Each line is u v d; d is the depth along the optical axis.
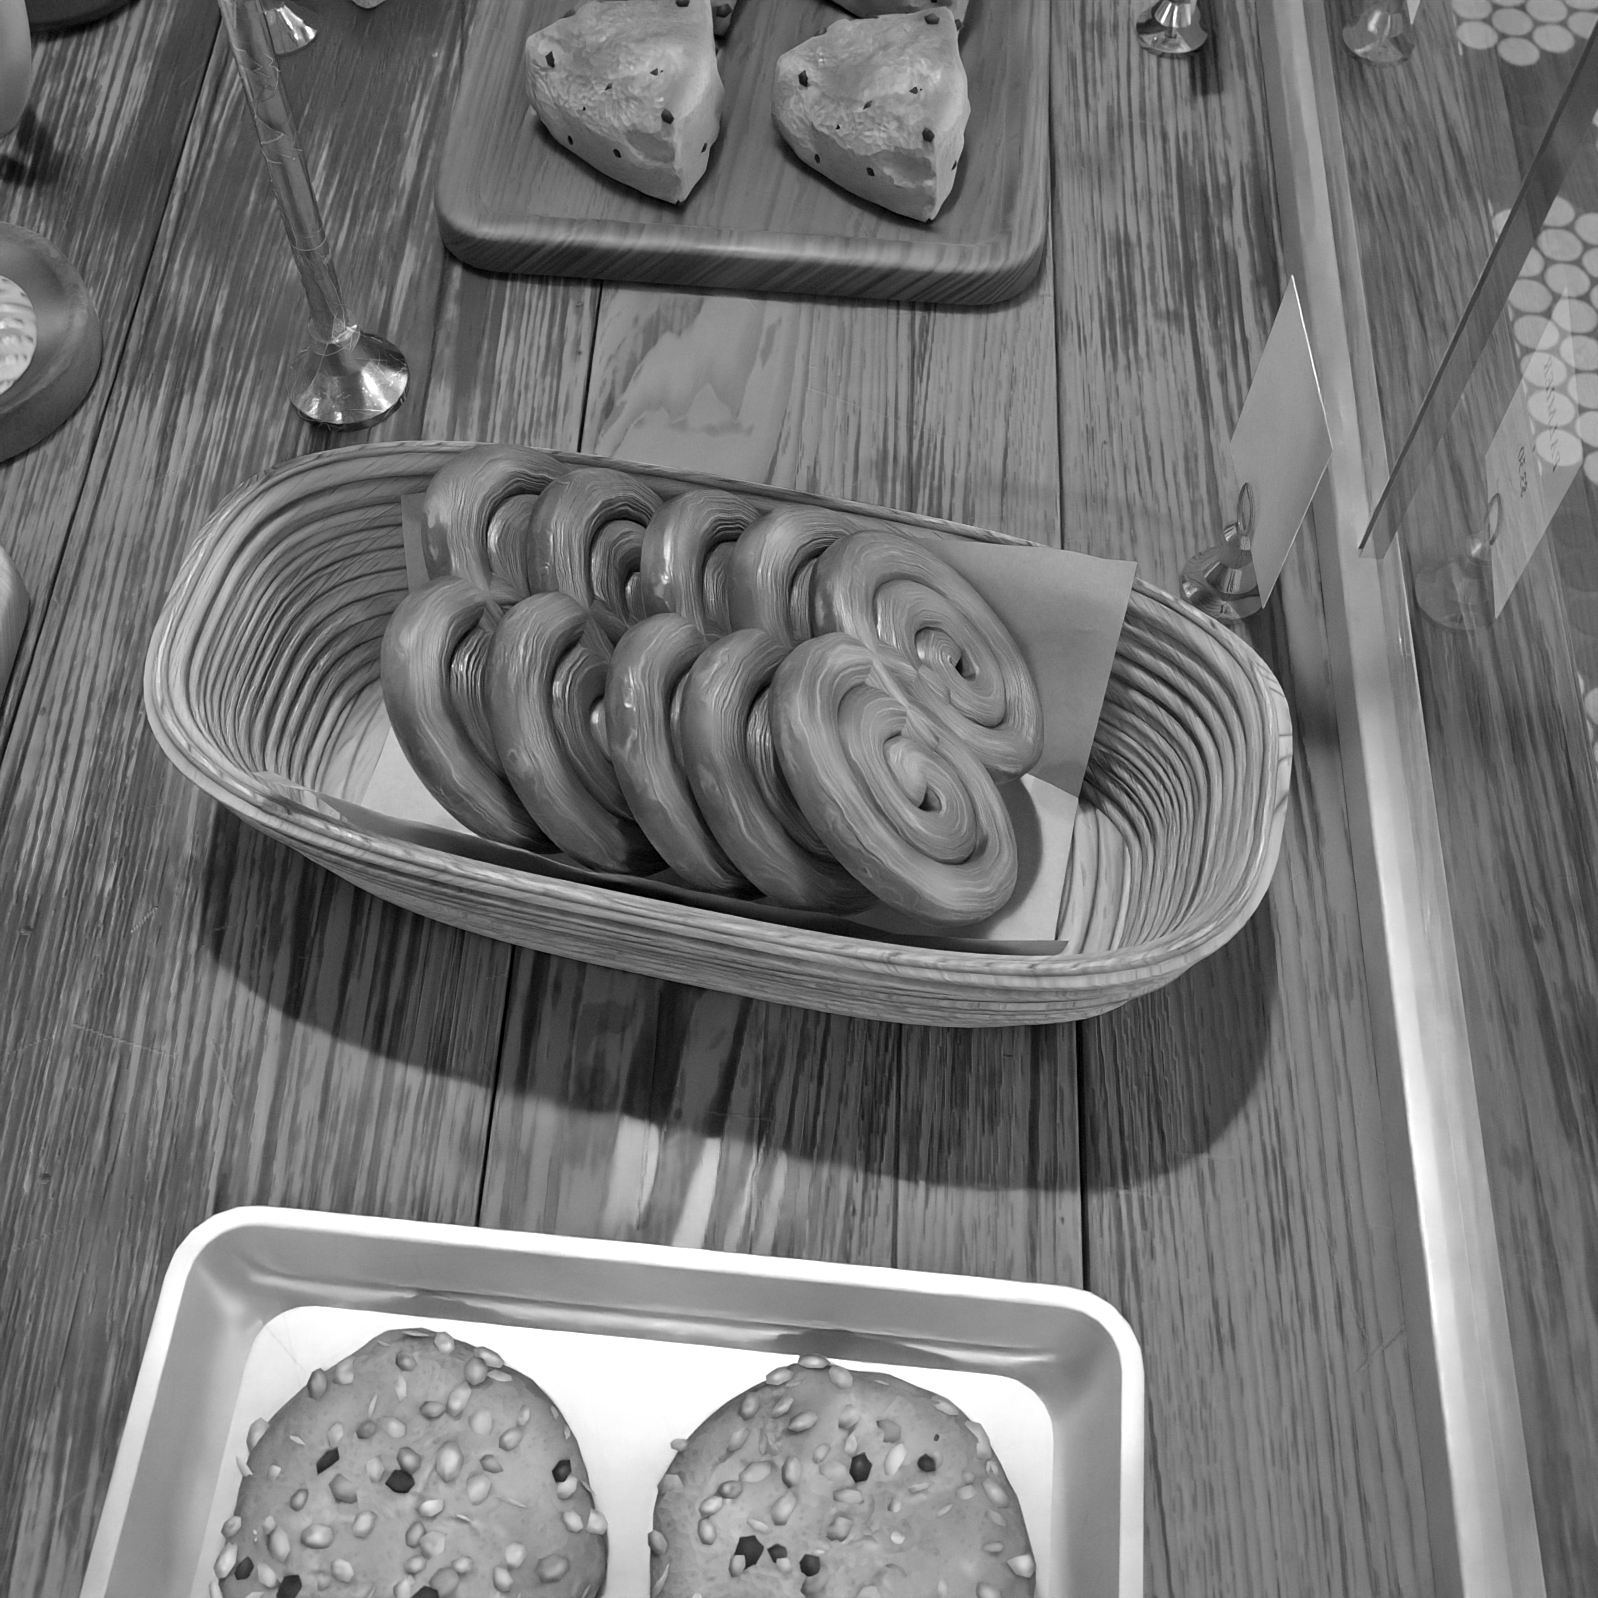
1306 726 0.586
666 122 0.639
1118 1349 0.469
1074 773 0.549
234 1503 0.466
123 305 0.665
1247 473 0.579
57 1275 0.495
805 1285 0.477
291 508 0.528
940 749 0.474
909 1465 0.461
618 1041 0.530
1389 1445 0.480
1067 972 0.452
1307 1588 0.463
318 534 0.540
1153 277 0.680
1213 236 0.691
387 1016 0.533
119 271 0.673
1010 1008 0.487
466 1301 0.490
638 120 0.642
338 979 0.538
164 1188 0.507
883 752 0.459
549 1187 0.509
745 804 0.449
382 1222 0.481
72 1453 0.473
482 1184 0.513
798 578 0.482
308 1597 0.445
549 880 0.464
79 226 0.683
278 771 0.540
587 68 0.648
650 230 0.659
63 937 0.543
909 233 0.666
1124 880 0.548
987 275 0.655
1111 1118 0.522
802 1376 0.474
